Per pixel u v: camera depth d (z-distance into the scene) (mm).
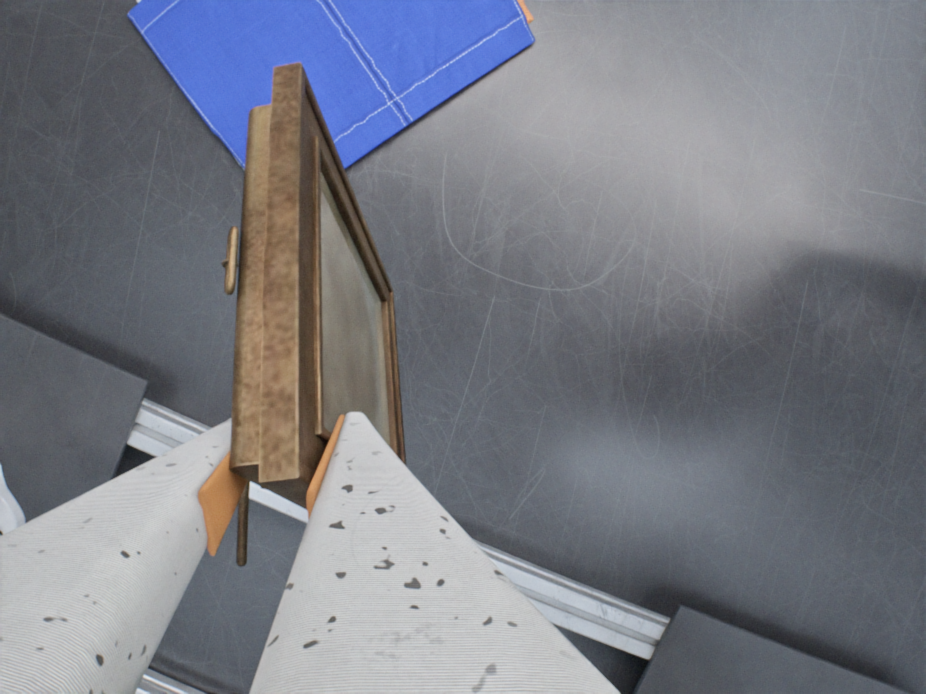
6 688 54
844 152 491
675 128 486
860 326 501
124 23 470
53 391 452
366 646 59
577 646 513
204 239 483
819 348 501
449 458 499
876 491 511
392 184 484
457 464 500
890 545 515
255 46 466
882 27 484
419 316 491
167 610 80
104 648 65
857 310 500
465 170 485
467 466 500
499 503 503
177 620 503
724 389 501
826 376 503
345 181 162
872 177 493
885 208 495
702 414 502
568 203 488
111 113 474
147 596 74
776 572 513
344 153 474
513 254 490
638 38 481
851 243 496
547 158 485
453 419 497
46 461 455
